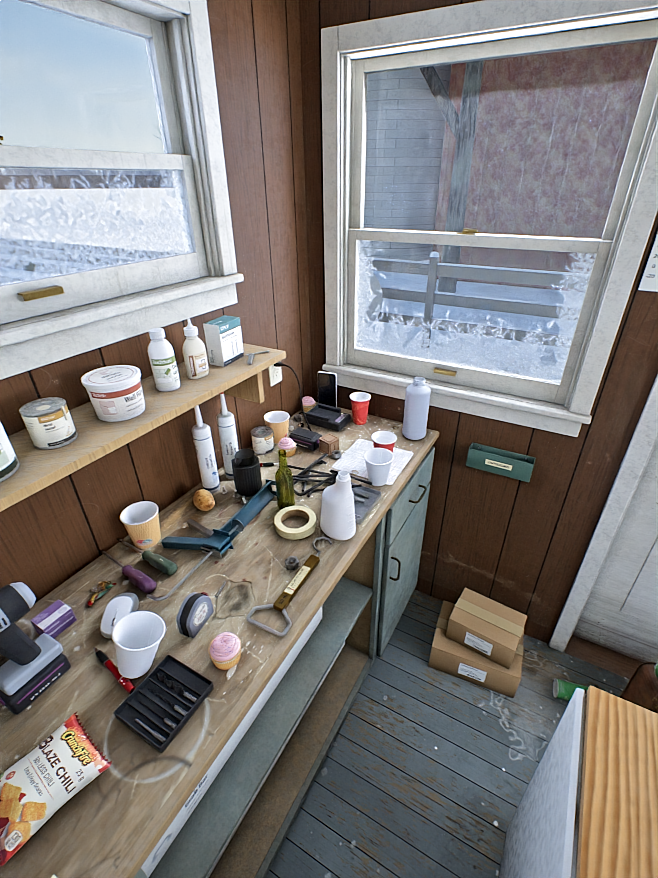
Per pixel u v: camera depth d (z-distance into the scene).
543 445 1.480
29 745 0.724
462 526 1.802
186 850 0.916
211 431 1.365
